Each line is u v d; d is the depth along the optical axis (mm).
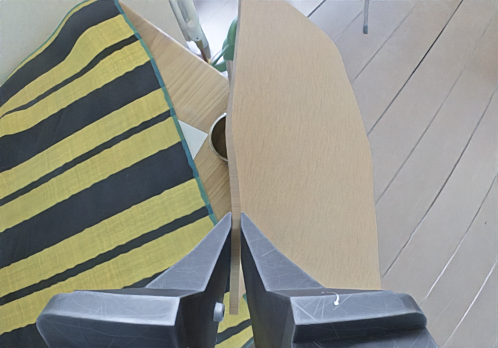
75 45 278
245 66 146
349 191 180
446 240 821
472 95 950
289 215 156
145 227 237
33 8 303
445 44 1015
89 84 281
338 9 1084
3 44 299
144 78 278
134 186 248
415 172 888
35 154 263
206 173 249
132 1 426
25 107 278
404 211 857
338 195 175
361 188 187
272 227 151
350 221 177
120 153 257
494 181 859
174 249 231
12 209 249
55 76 288
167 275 72
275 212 151
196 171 248
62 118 272
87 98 277
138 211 241
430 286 788
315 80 183
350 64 1009
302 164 161
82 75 285
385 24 1053
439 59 998
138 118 266
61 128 269
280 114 155
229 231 104
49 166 259
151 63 282
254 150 139
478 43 1011
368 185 194
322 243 166
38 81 289
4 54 308
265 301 69
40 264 232
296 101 166
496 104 934
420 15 1060
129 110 269
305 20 207
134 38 282
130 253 232
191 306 55
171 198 243
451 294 774
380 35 1039
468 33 1026
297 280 72
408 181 881
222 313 82
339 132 184
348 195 179
